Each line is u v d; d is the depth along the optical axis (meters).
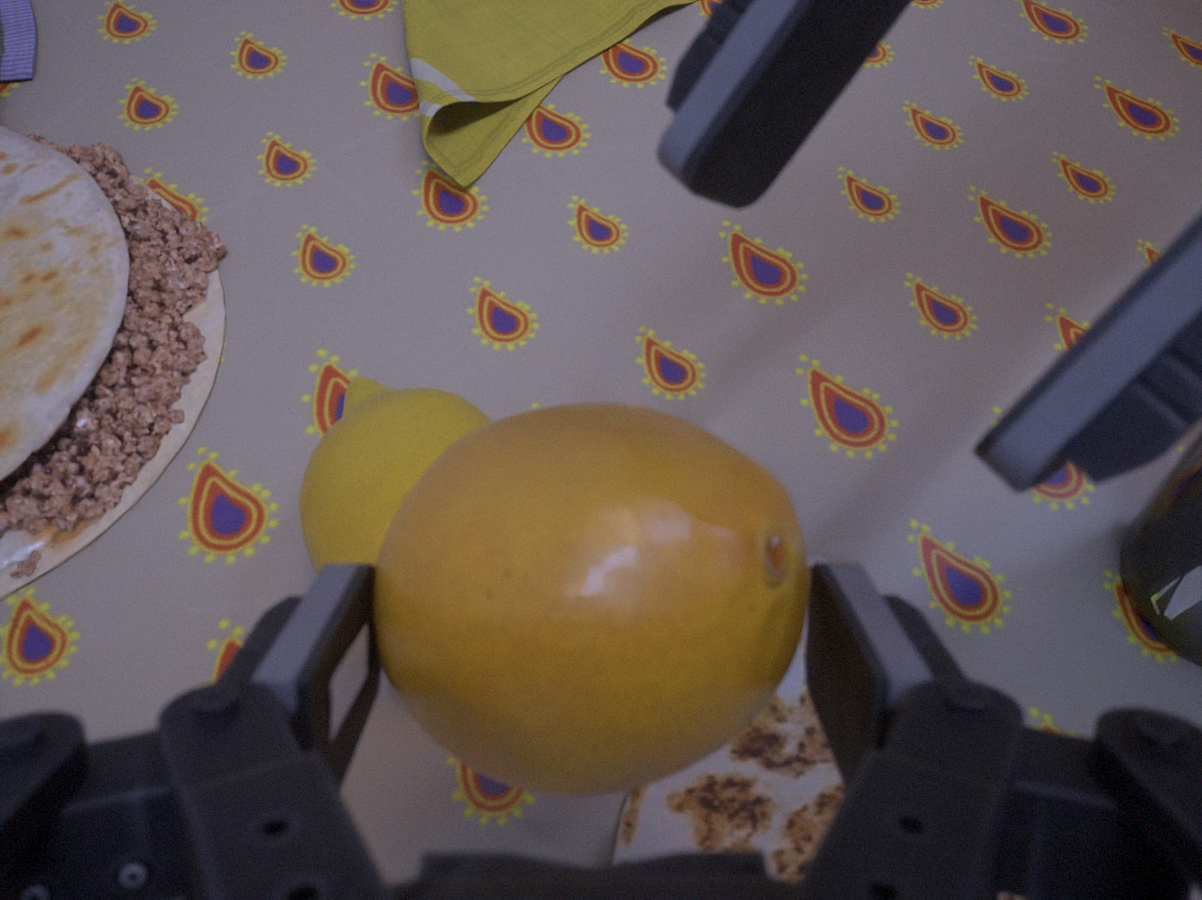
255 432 0.314
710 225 0.380
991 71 0.446
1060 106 0.436
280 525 0.297
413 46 0.408
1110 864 0.104
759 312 0.357
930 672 0.127
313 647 0.125
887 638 0.127
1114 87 0.446
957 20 0.466
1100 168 0.414
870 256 0.377
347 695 0.134
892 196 0.396
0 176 0.351
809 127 0.142
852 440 0.329
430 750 0.264
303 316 0.342
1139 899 0.104
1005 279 0.375
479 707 0.130
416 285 0.353
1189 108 0.441
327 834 0.082
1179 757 0.101
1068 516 0.319
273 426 0.316
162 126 0.389
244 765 0.099
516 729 0.129
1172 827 0.093
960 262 0.378
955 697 0.109
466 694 0.130
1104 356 0.103
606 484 0.128
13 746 0.100
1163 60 0.460
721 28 0.131
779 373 0.342
